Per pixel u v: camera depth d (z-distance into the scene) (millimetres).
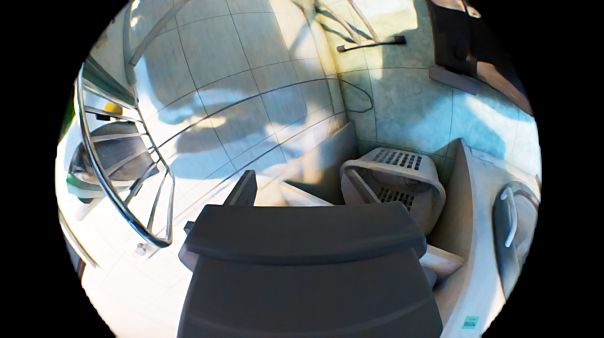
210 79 330
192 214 393
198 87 315
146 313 202
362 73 574
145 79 191
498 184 159
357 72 588
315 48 540
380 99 598
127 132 109
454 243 218
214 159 412
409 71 408
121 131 90
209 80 329
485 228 133
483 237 125
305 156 597
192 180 377
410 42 313
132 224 56
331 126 748
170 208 143
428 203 585
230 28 292
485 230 130
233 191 87
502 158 189
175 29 177
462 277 103
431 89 381
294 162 583
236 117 424
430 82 366
